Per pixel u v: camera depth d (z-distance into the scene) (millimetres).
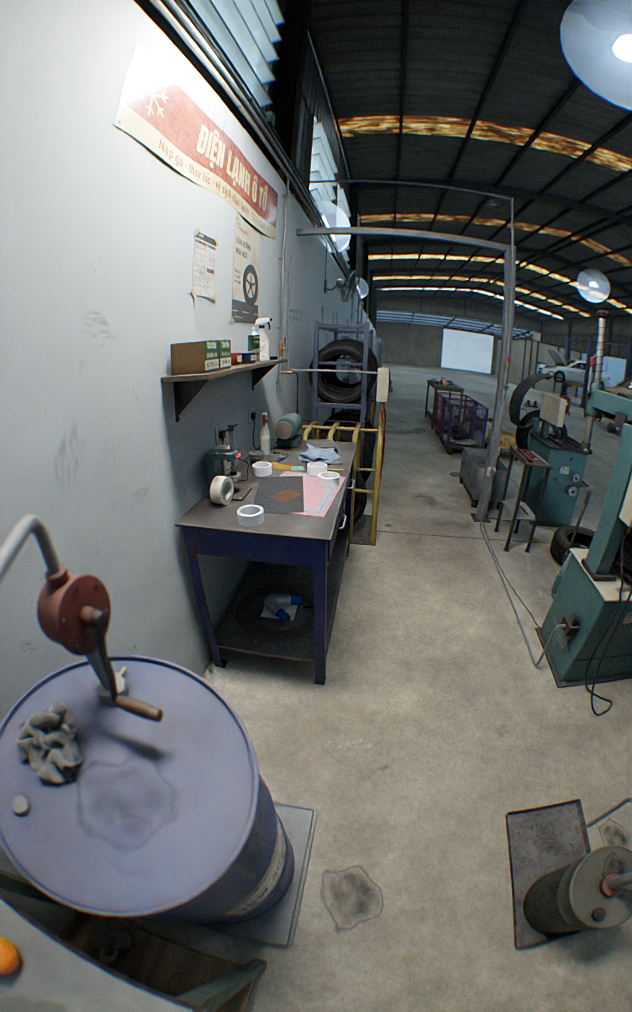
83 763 422
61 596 433
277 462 1995
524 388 3448
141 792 409
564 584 1754
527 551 2851
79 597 474
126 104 426
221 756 510
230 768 491
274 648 1662
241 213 1430
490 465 3150
